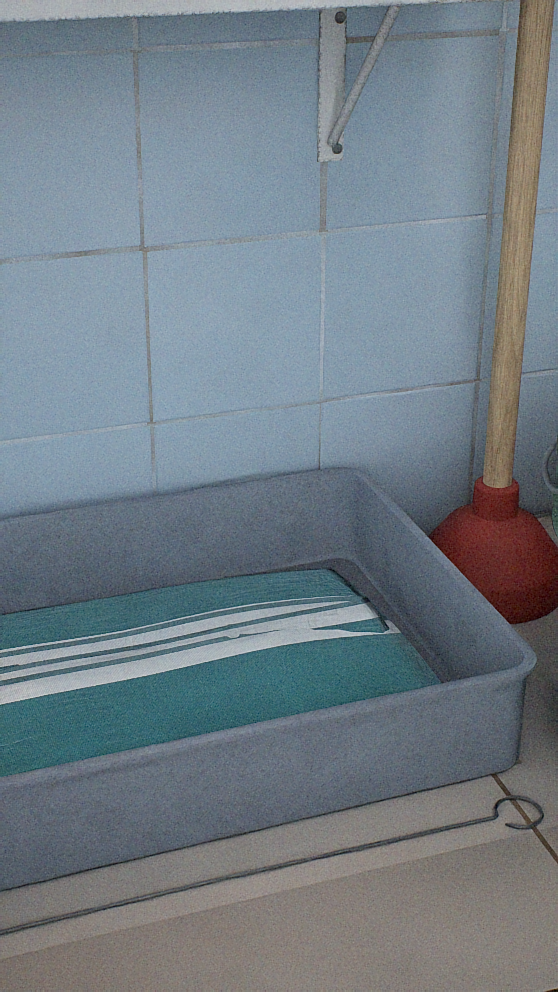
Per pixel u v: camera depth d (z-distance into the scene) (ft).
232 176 3.621
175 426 3.878
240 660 3.470
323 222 3.761
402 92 3.674
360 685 3.405
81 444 3.808
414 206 3.828
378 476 4.173
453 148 3.791
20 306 3.585
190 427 3.895
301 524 4.066
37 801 2.833
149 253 3.637
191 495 3.897
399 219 3.830
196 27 3.425
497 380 3.723
